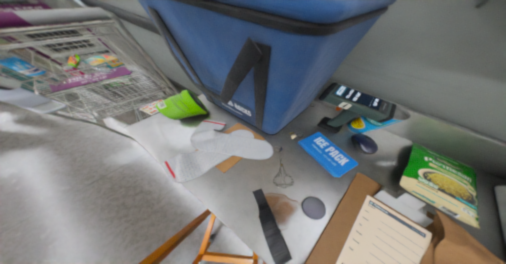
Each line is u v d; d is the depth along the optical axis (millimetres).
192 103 283
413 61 227
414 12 185
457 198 234
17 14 292
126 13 710
